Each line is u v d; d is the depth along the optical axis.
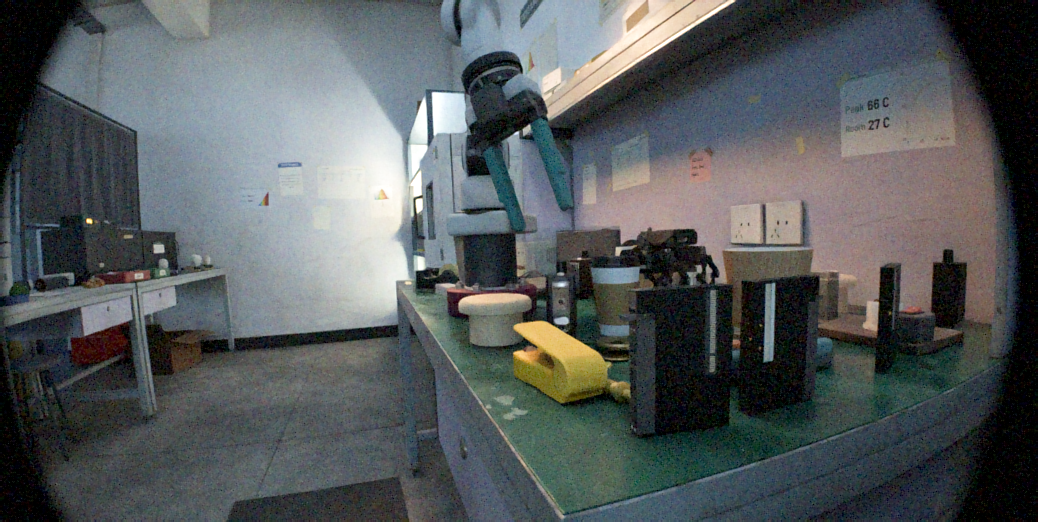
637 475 0.247
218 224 3.742
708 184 1.071
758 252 0.484
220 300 3.790
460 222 0.783
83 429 2.031
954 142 0.545
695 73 1.077
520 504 0.282
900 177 0.638
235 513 1.407
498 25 0.510
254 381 2.933
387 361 3.365
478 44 0.475
